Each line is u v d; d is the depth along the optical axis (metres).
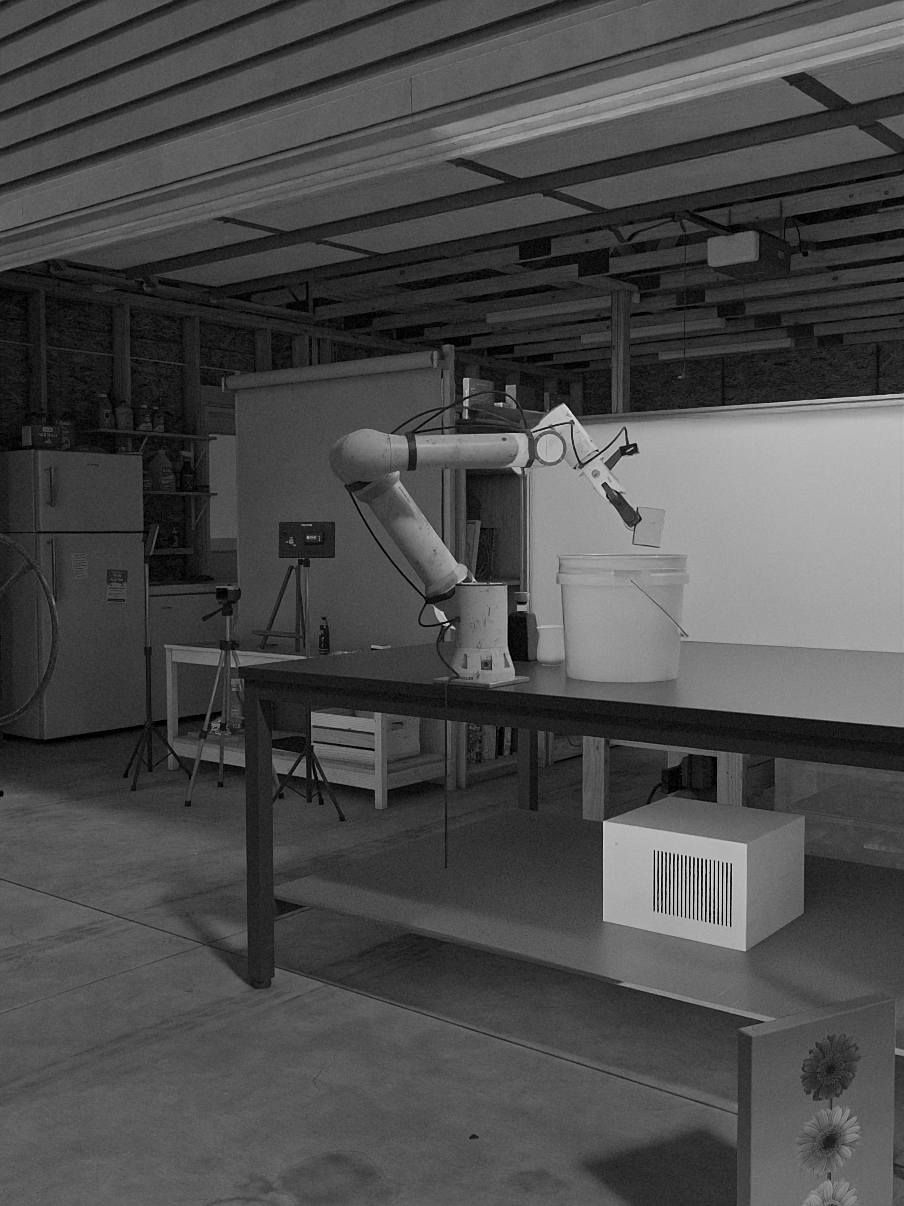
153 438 8.008
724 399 11.053
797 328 9.747
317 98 3.046
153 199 3.482
